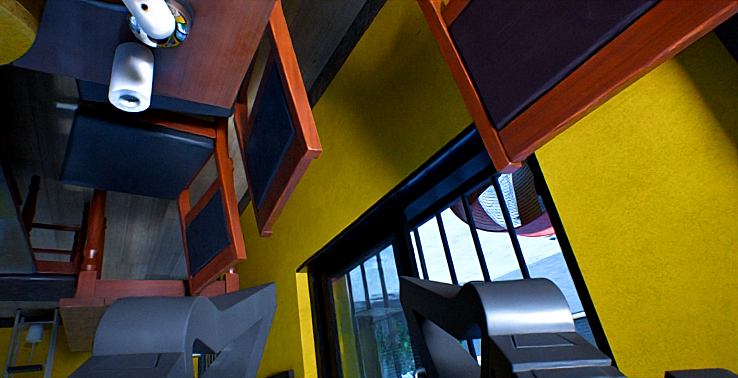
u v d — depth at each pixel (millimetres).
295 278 1689
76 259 2160
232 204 1323
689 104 559
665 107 584
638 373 580
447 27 796
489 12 698
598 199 654
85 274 1567
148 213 2541
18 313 3861
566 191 703
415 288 142
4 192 1272
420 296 137
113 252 3006
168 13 372
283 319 1758
